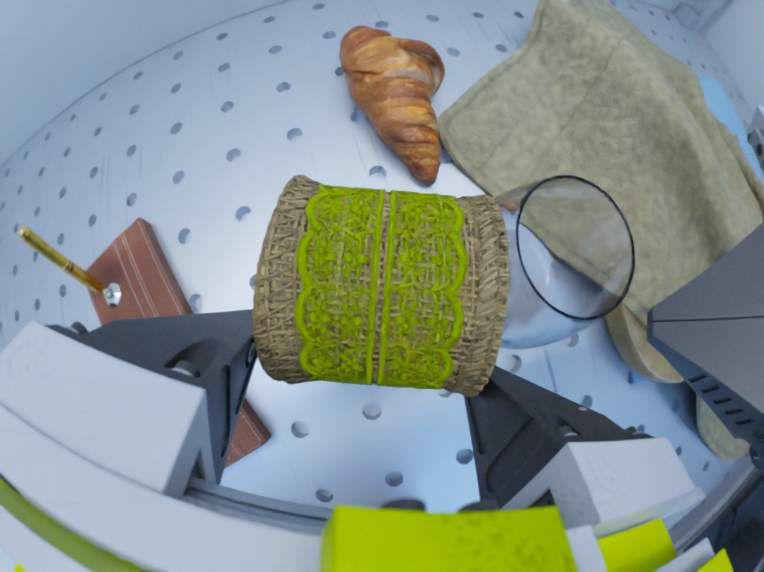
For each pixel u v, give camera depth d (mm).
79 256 234
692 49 294
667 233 209
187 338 70
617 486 51
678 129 178
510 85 256
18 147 250
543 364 227
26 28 124
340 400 223
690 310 70
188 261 234
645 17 296
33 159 249
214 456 61
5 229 237
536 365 227
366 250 87
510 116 251
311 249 86
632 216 214
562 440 64
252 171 245
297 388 223
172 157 247
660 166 211
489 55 265
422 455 218
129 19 206
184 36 266
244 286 232
